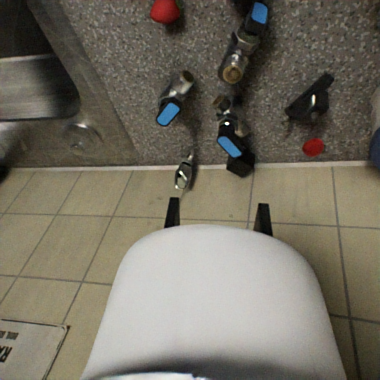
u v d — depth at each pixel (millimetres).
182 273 95
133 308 92
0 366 359
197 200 444
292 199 405
